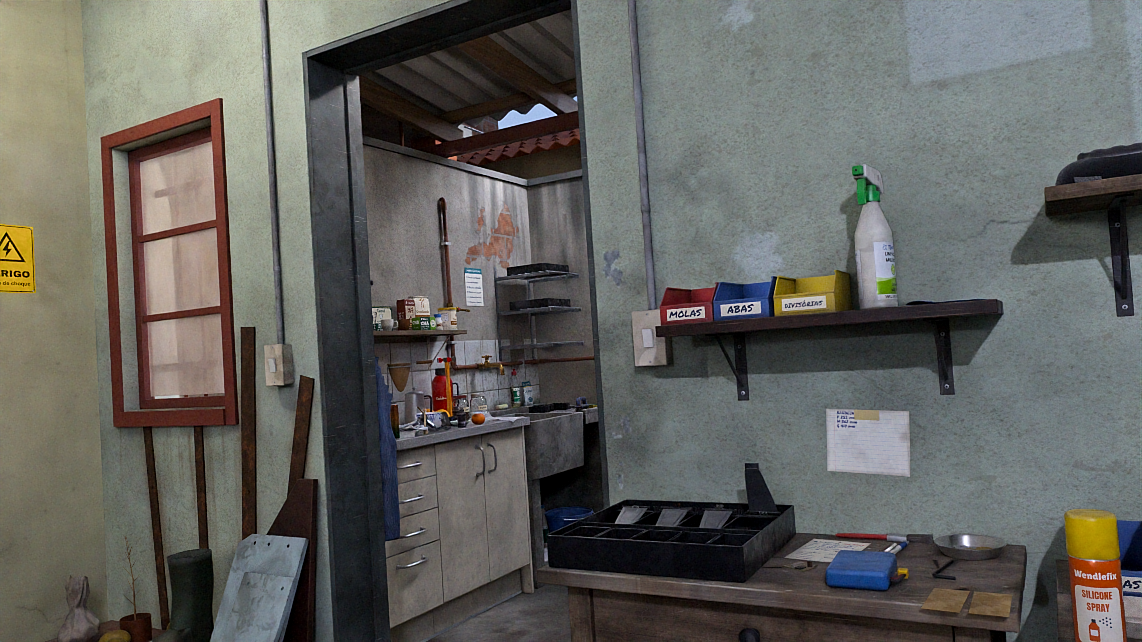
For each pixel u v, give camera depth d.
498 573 3.855
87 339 2.795
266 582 2.197
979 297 1.427
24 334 2.625
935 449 1.464
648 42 1.749
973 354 1.432
